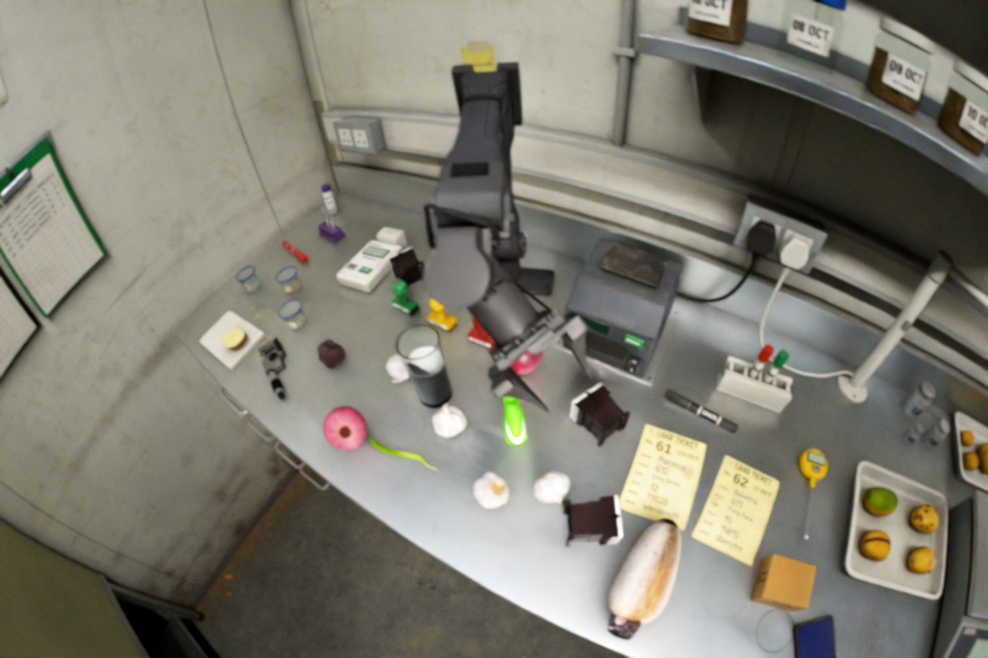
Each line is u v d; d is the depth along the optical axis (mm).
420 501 561
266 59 784
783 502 522
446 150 856
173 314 843
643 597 401
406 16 671
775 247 586
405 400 676
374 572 1255
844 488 518
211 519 1117
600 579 480
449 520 542
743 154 580
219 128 769
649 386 678
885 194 466
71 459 591
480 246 364
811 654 353
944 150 223
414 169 997
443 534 529
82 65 354
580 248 878
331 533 1343
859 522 472
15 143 280
